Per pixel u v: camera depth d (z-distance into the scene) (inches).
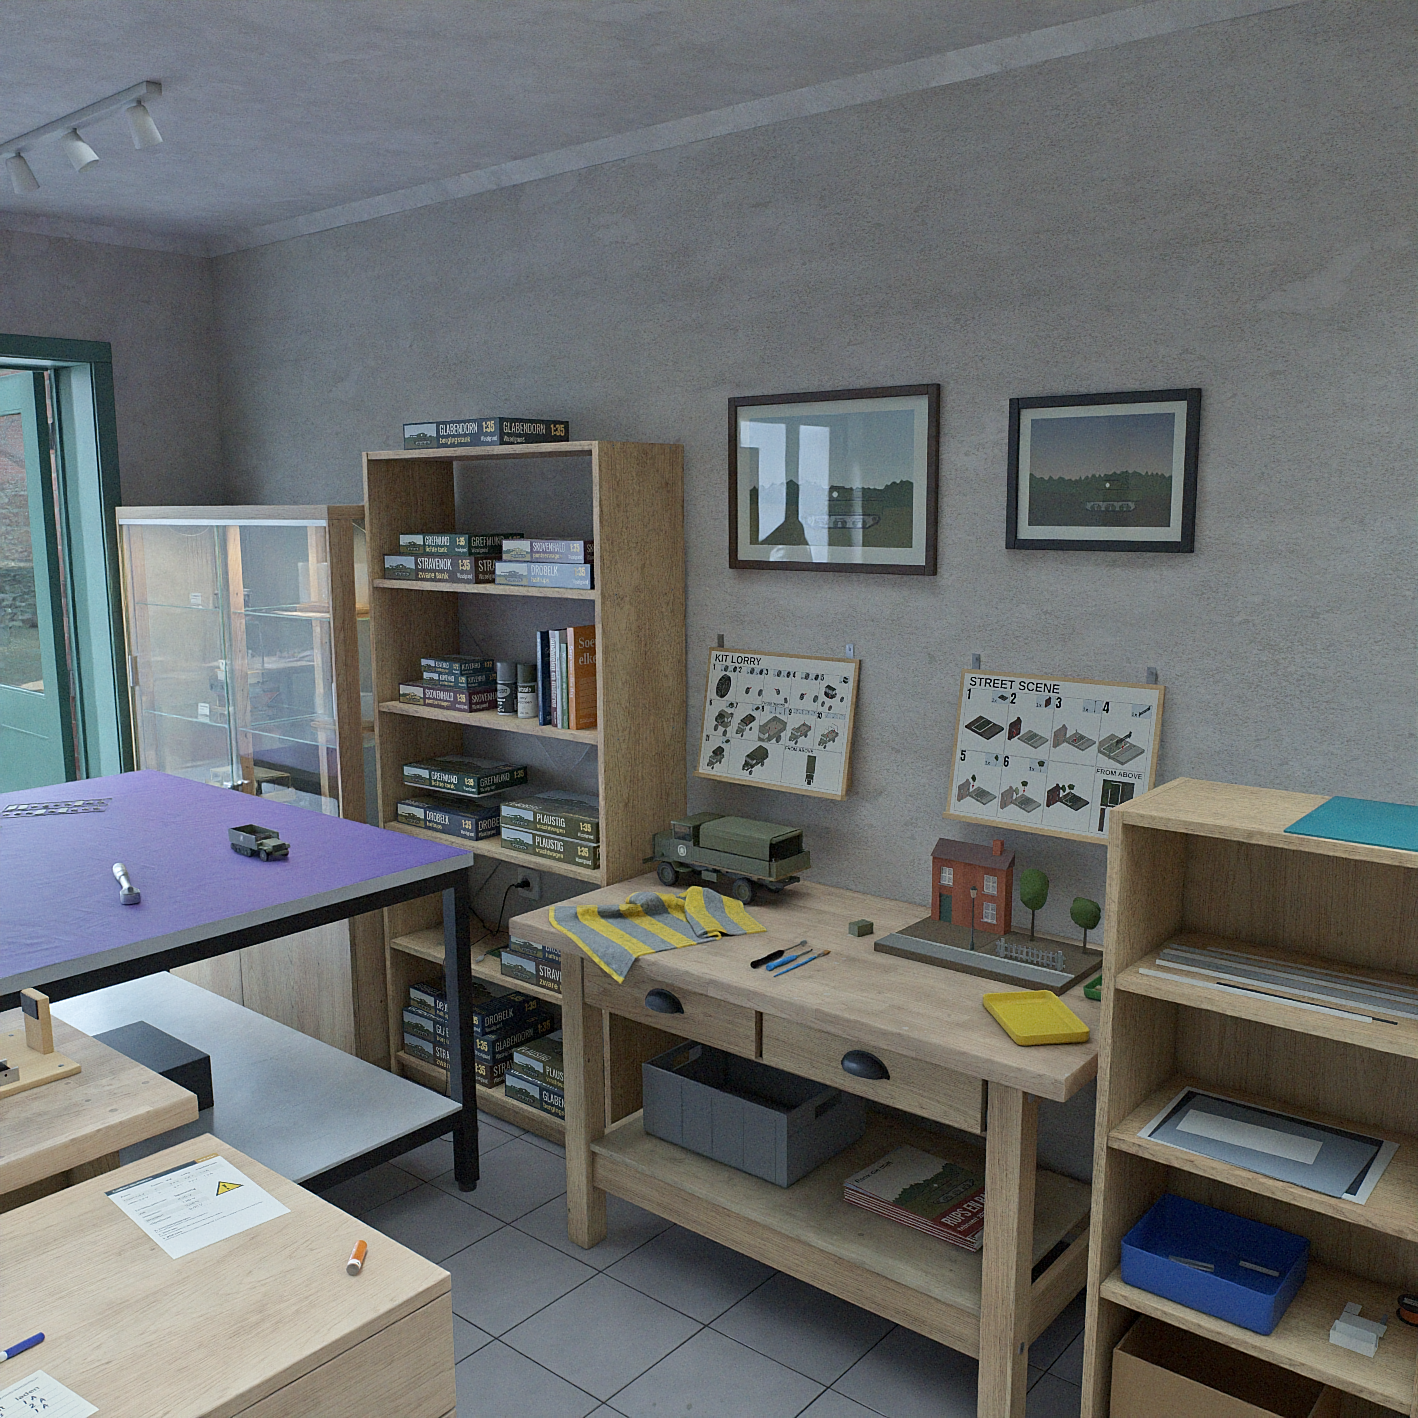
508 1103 137.09
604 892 119.94
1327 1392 78.55
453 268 144.68
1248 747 95.70
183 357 174.17
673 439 127.35
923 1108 90.04
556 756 143.69
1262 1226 83.23
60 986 92.43
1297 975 78.10
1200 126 92.36
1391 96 84.45
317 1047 136.10
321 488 165.69
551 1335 103.12
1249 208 90.97
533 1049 137.71
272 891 108.54
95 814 135.91
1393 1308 78.63
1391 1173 74.76
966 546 108.47
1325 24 86.38
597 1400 95.52
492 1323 104.67
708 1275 111.11
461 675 138.08
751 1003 96.03
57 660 177.08
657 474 123.29
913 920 111.31
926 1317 93.13
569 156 129.98
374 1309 55.25
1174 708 98.90
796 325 116.53
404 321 151.20
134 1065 74.93
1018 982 95.85
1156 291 95.85
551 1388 96.85
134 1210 63.02
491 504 145.43
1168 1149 77.96
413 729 146.96
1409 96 83.79
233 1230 61.28
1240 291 92.07
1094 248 98.41
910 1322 94.10
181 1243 60.18
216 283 175.49
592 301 131.94
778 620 121.90
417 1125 119.03
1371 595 89.07
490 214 139.86
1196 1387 79.19
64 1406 49.09
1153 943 82.92
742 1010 99.63
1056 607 104.02
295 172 137.70
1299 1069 83.06
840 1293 97.99
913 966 100.32
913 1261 95.52
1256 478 92.98
